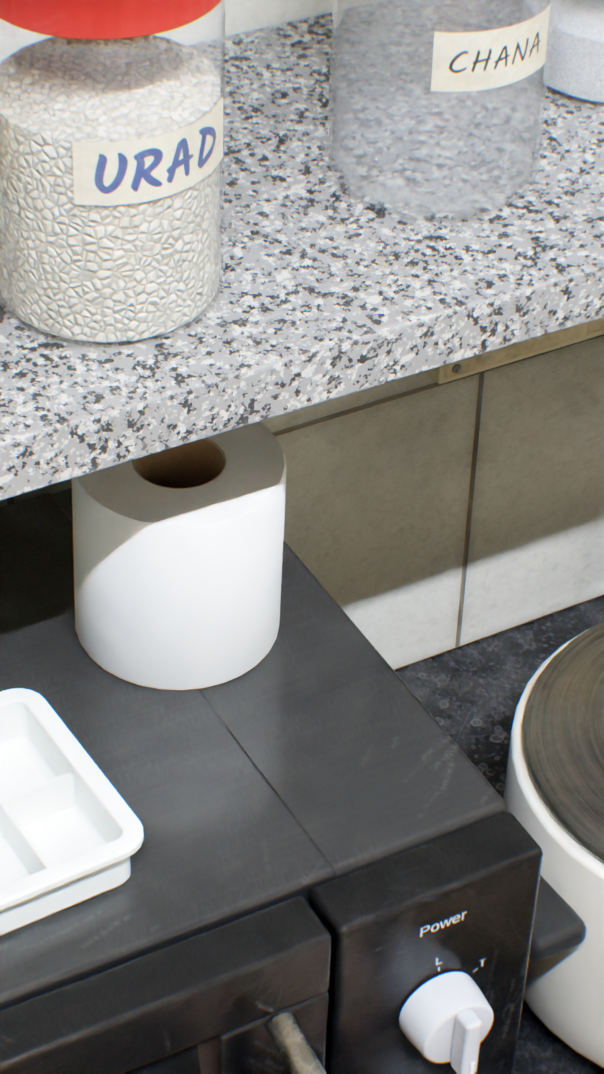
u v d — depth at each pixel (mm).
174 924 1047
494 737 1516
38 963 1028
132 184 943
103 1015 1010
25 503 1267
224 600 1131
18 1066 994
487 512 1514
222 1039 1054
